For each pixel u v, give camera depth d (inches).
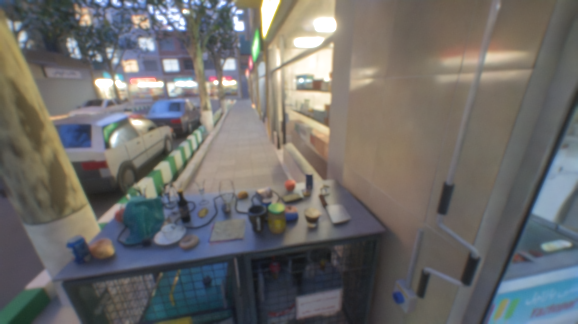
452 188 24.45
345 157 64.44
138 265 36.27
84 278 35.45
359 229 43.48
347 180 64.51
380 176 47.78
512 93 22.96
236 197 57.60
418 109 35.64
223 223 46.48
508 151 24.26
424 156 35.26
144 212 44.12
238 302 42.67
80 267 36.23
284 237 41.87
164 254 38.51
